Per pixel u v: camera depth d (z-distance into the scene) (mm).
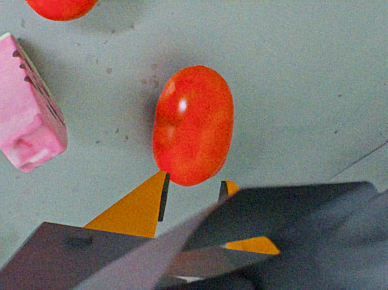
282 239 56
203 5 332
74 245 111
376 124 428
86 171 352
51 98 300
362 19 380
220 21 341
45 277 94
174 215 393
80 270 99
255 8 346
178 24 332
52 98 306
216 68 354
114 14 314
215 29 342
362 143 431
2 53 274
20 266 96
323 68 385
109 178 360
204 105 316
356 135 424
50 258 102
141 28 324
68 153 342
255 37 355
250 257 120
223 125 325
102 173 357
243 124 381
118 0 312
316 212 53
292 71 377
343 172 432
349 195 51
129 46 326
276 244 57
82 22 310
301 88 386
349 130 419
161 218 203
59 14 270
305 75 382
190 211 396
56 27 305
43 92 276
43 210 352
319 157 420
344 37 380
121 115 344
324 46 378
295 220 54
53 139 230
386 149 432
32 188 343
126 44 325
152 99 347
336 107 405
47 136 228
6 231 349
